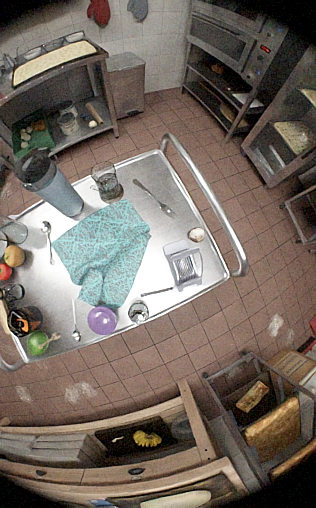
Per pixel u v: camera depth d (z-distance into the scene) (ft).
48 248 1.620
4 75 2.082
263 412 2.579
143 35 2.756
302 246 4.434
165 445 2.909
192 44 3.000
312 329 3.976
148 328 4.159
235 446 2.344
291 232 4.495
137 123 4.982
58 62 1.921
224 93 3.568
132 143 4.857
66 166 4.764
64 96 4.049
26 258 1.627
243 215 4.552
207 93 4.651
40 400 3.773
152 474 1.351
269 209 4.587
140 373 3.984
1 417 3.523
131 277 1.595
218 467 1.085
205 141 4.890
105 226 1.636
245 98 3.552
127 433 3.003
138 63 3.048
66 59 1.921
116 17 1.972
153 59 3.761
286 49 1.266
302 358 3.074
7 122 3.745
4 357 3.957
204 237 1.585
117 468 1.585
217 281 1.596
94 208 1.693
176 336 4.127
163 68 4.237
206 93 4.650
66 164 4.774
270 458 1.404
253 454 1.208
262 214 4.560
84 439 2.804
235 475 0.986
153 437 2.726
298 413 1.601
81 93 4.236
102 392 3.885
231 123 4.434
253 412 2.597
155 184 1.727
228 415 2.115
